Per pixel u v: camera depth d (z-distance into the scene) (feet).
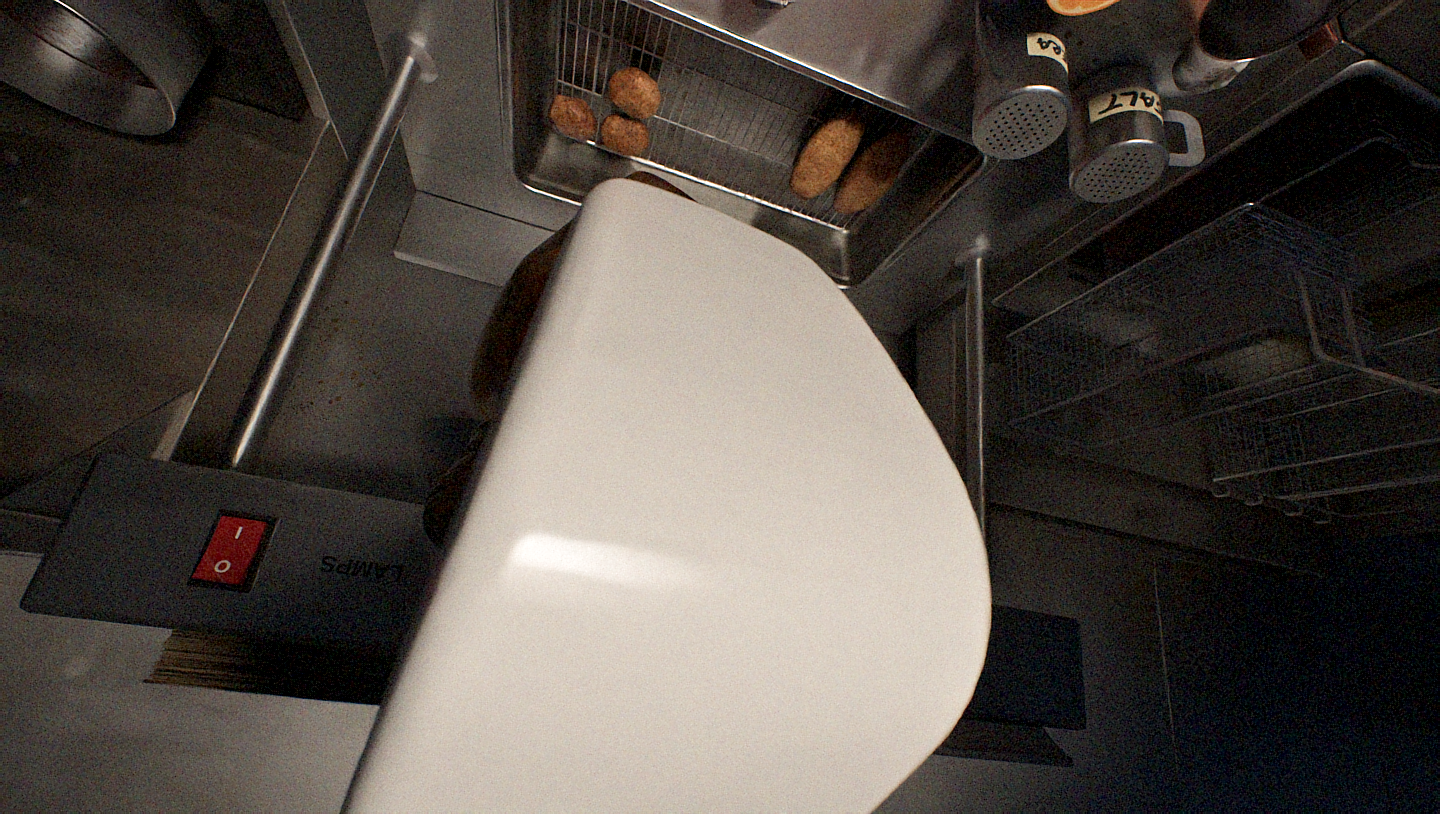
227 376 2.008
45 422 1.746
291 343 1.583
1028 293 2.963
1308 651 3.700
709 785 0.171
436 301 2.604
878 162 2.354
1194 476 3.015
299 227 2.238
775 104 2.265
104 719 1.889
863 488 0.173
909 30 1.675
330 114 2.258
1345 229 2.478
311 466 2.272
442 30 1.869
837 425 0.183
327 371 2.385
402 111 1.904
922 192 2.436
